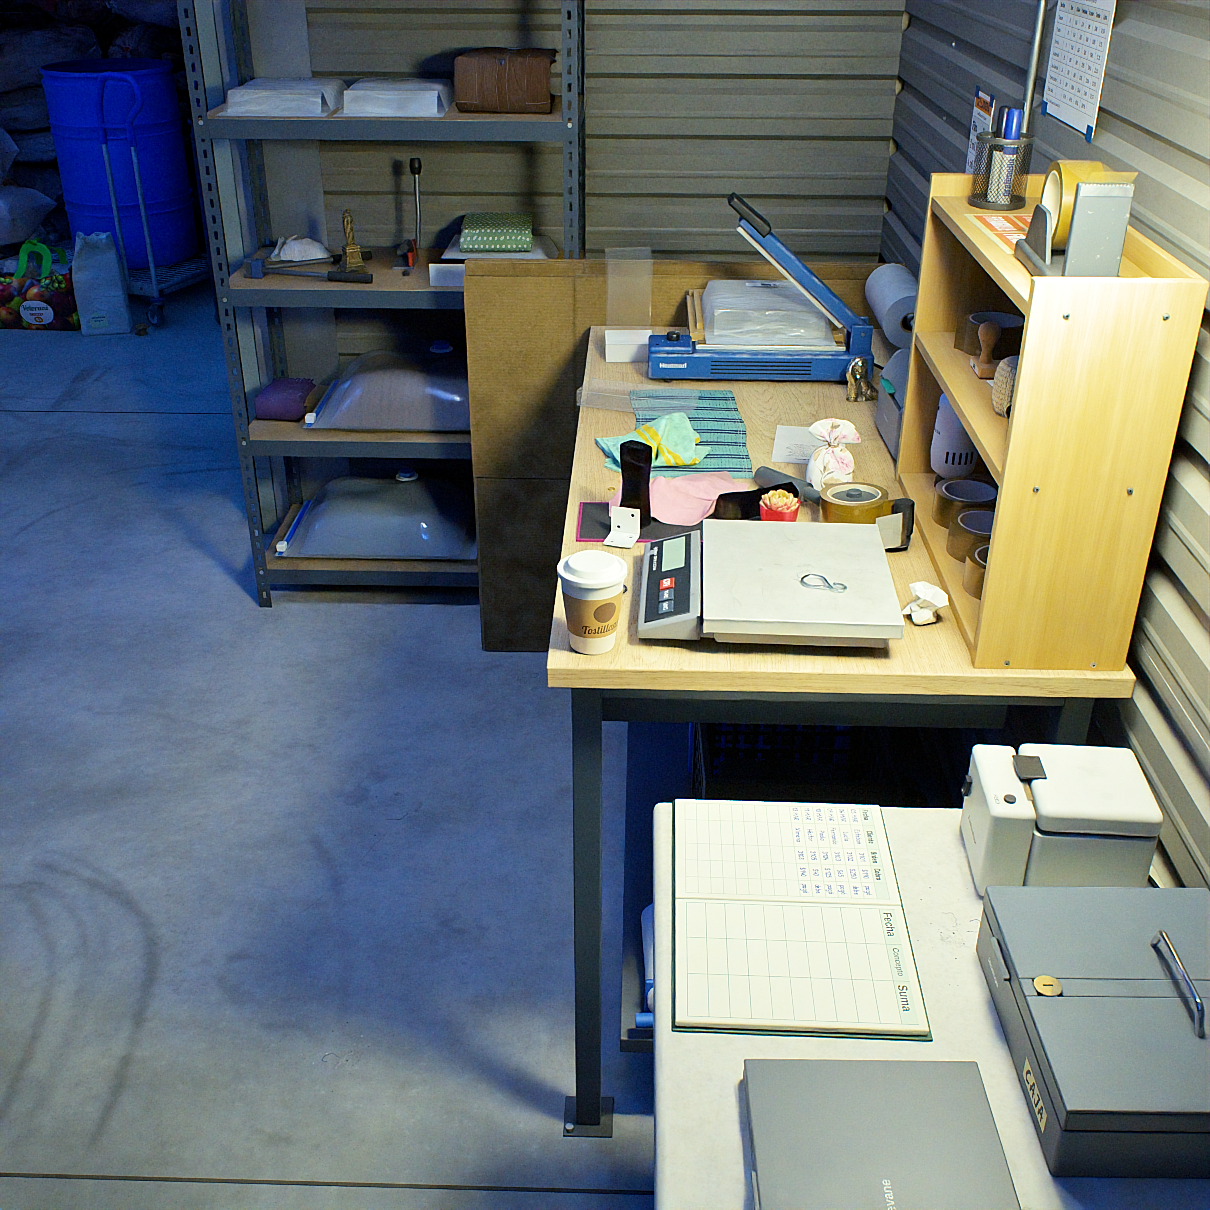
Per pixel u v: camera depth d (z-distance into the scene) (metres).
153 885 2.680
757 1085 1.276
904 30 3.464
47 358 5.652
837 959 1.446
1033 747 1.587
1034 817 1.486
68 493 4.402
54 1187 2.059
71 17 6.447
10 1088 2.228
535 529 3.314
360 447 3.475
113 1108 2.192
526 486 3.257
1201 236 1.555
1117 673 1.688
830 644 1.714
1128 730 1.755
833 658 1.720
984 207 1.917
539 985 2.439
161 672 3.404
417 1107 2.195
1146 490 1.574
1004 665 1.693
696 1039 1.360
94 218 6.084
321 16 3.427
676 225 3.634
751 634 1.715
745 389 2.636
